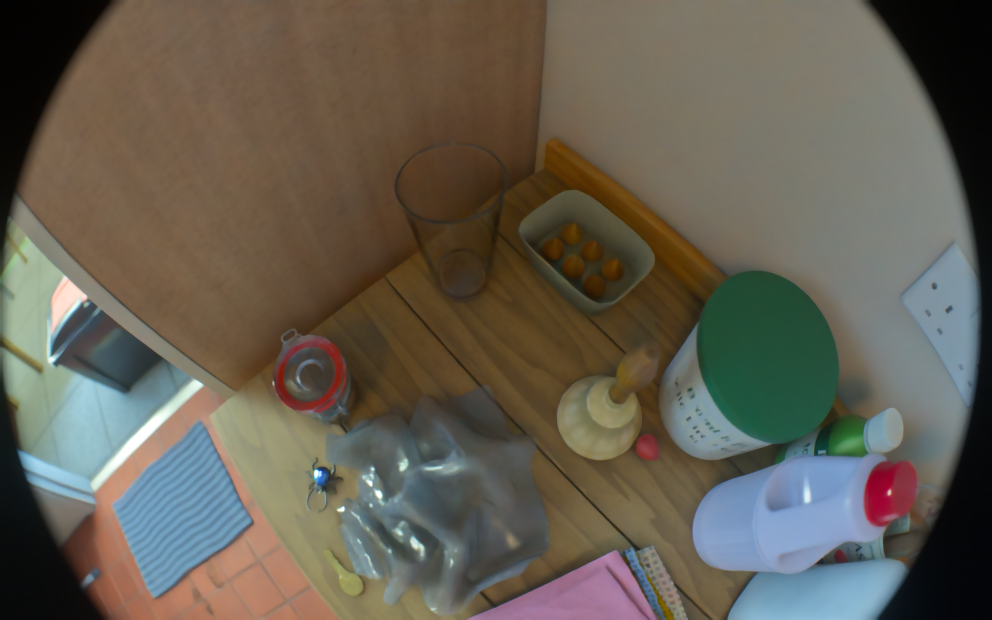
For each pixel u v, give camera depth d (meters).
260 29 0.221
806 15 0.187
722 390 0.281
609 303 0.417
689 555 0.349
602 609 0.305
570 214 0.502
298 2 0.225
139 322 0.304
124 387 1.268
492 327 0.459
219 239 0.325
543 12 0.383
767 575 0.304
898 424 0.229
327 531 0.368
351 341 0.454
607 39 0.358
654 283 0.479
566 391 0.424
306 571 0.348
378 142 0.383
